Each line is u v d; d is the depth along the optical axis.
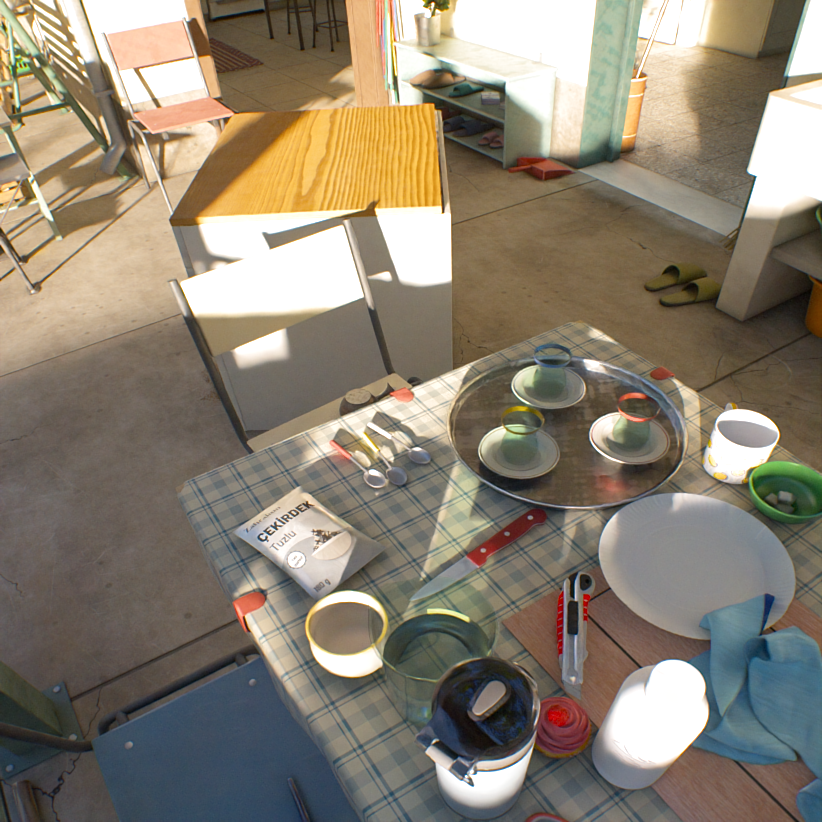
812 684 0.712
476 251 2.863
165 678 1.518
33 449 2.101
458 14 3.622
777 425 2.017
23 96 5.082
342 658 0.698
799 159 1.893
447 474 0.982
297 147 1.851
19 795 1.302
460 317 2.510
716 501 0.900
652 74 4.622
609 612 0.802
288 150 1.838
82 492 1.956
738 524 0.881
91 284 2.835
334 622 0.785
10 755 1.388
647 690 0.530
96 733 1.426
